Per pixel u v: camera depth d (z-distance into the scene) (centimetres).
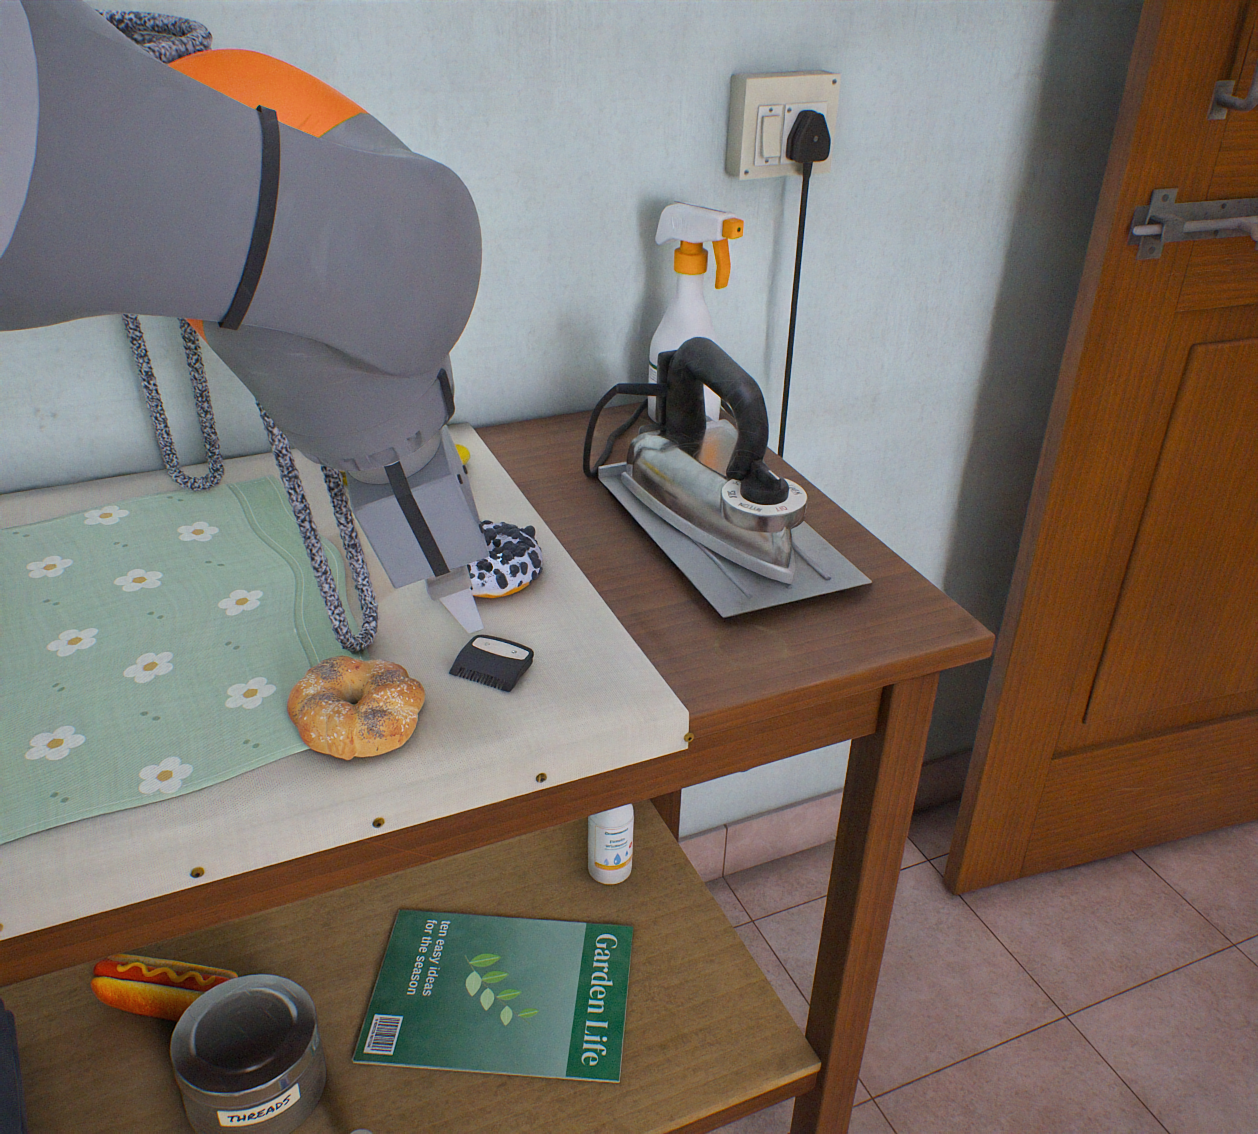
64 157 40.1
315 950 130.3
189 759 76.0
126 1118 112.9
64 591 92.0
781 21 115.3
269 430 76.1
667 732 82.4
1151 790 175.7
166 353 106.9
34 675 83.0
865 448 147.4
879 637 92.0
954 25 123.3
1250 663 168.0
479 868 141.2
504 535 95.5
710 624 92.9
